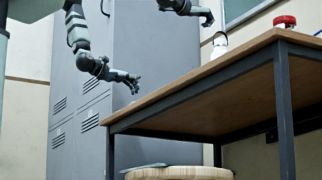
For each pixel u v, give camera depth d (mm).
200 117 2046
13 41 3208
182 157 2477
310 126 1926
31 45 3256
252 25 2334
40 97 3202
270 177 2098
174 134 2280
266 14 2258
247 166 2234
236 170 2295
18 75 3170
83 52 2026
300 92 1748
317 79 1621
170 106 1753
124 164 2332
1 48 1545
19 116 3111
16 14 1780
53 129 3062
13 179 3002
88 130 2577
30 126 3128
